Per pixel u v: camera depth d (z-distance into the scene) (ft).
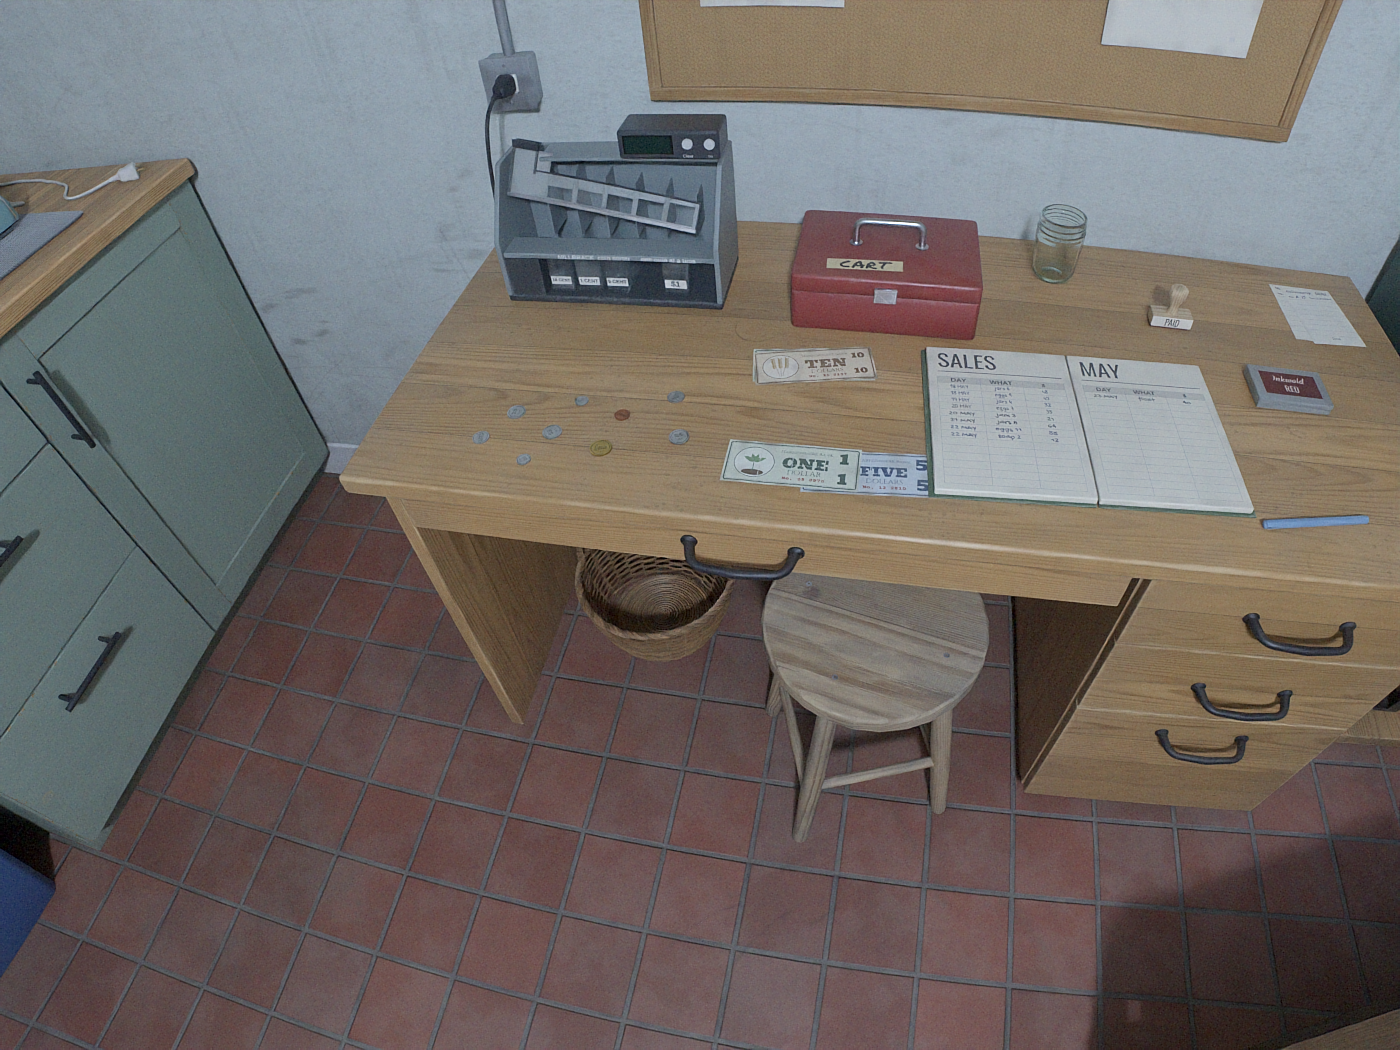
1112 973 3.790
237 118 4.327
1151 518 2.738
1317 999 3.549
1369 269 3.635
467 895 4.364
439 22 3.730
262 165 4.558
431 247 4.828
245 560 5.606
